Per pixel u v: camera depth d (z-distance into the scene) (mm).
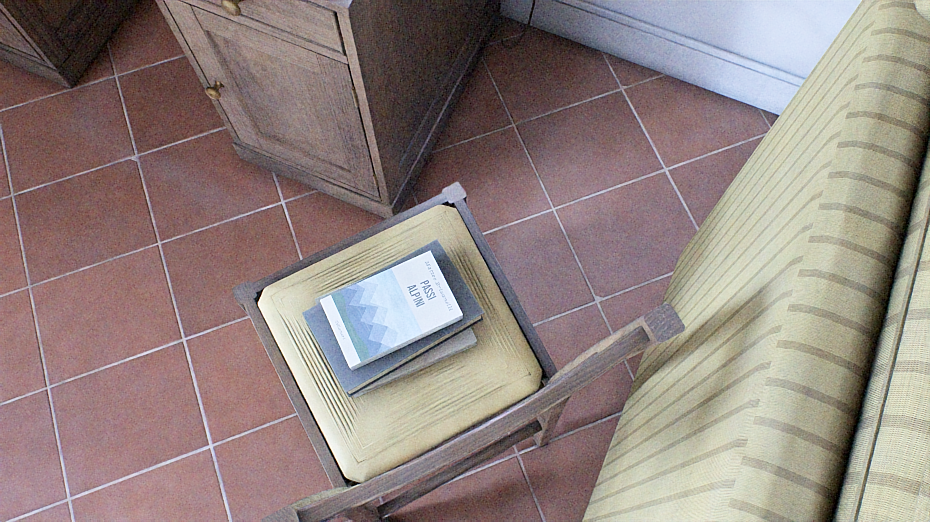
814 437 586
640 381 1342
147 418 1600
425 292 1122
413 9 1368
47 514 1528
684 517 676
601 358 672
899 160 676
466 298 1142
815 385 601
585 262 1736
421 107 1656
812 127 811
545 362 1204
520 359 1177
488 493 1549
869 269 637
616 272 1728
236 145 1762
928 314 584
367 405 1144
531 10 1863
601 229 1767
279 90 1421
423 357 1145
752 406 617
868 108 699
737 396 667
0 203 1781
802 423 590
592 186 1807
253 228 1762
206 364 1643
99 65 1924
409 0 1331
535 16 1938
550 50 1950
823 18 1586
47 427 1592
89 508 1534
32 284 1709
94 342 1660
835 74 806
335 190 1746
